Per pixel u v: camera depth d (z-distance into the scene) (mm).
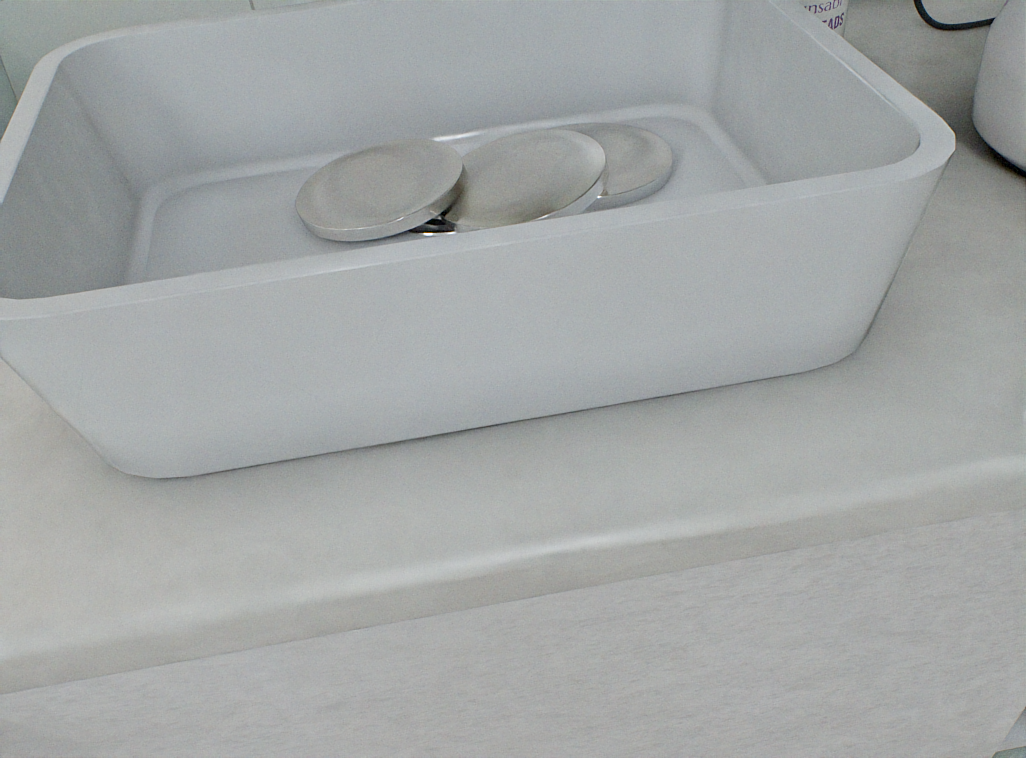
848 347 462
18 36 729
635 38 615
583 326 410
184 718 468
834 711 598
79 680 428
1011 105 559
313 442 441
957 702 622
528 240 365
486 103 628
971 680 599
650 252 381
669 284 398
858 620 514
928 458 423
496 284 380
